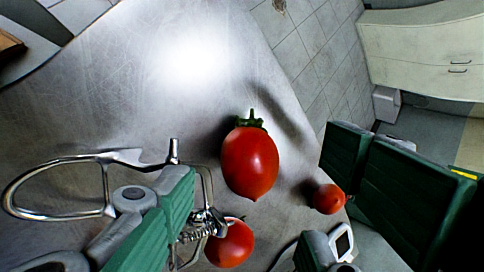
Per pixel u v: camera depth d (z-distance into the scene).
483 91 1.396
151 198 0.059
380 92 2.447
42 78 0.110
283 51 1.394
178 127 0.194
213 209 0.148
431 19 1.334
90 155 0.136
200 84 0.196
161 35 0.161
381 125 2.711
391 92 2.340
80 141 0.139
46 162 0.109
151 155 0.184
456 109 2.001
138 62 0.156
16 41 0.268
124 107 0.159
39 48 0.297
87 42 0.123
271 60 0.240
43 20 0.196
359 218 2.004
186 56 0.180
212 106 0.210
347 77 2.002
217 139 0.224
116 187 0.168
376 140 0.052
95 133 0.147
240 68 0.218
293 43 1.432
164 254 0.056
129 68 0.153
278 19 1.296
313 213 0.407
